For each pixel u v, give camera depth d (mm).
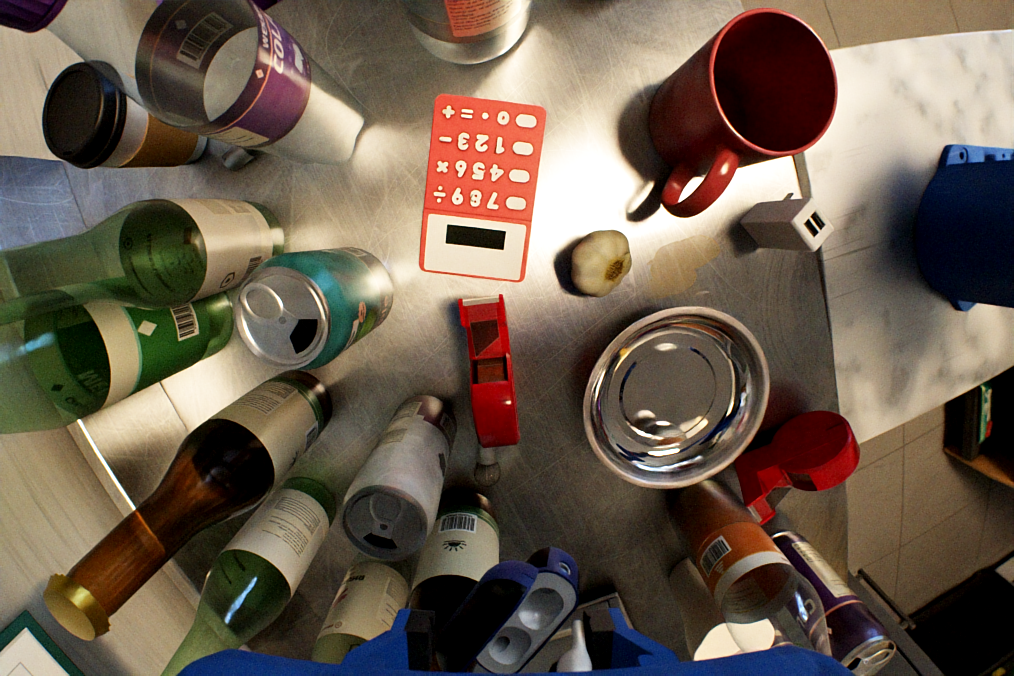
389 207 291
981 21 931
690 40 263
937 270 338
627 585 385
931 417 1313
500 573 145
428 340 317
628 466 321
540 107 271
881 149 326
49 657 154
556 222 296
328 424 335
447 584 312
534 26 260
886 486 1386
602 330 317
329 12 254
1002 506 1469
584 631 145
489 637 137
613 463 311
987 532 1508
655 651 122
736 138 193
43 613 176
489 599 139
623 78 270
